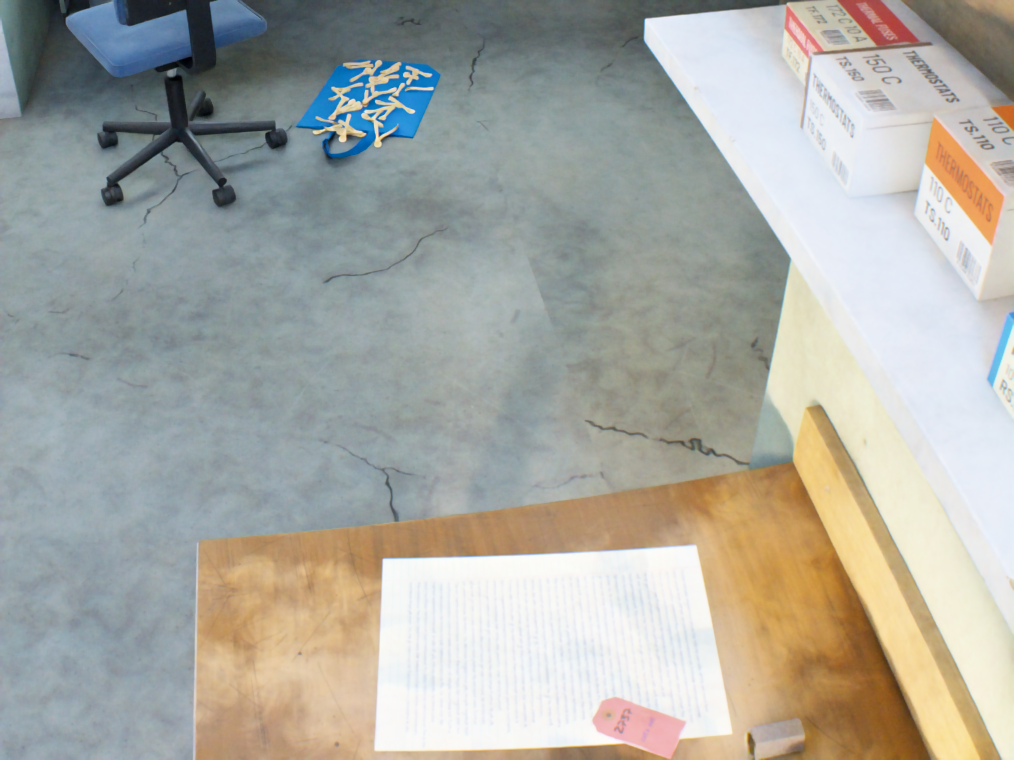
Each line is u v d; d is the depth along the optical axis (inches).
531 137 131.08
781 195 24.25
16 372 105.91
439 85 144.29
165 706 72.79
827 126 24.74
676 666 35.06
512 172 125.36
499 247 113.98
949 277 20.87
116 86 154.25
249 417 97.49
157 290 114.73
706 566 38.55
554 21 156.03
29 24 160.01
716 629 36.05
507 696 35.30
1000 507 15.75
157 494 90.73
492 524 42.16
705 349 96.59
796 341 43.12
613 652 36.09
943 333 19.54
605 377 95.69
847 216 23.20
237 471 92.05
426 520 42.84
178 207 127.36
